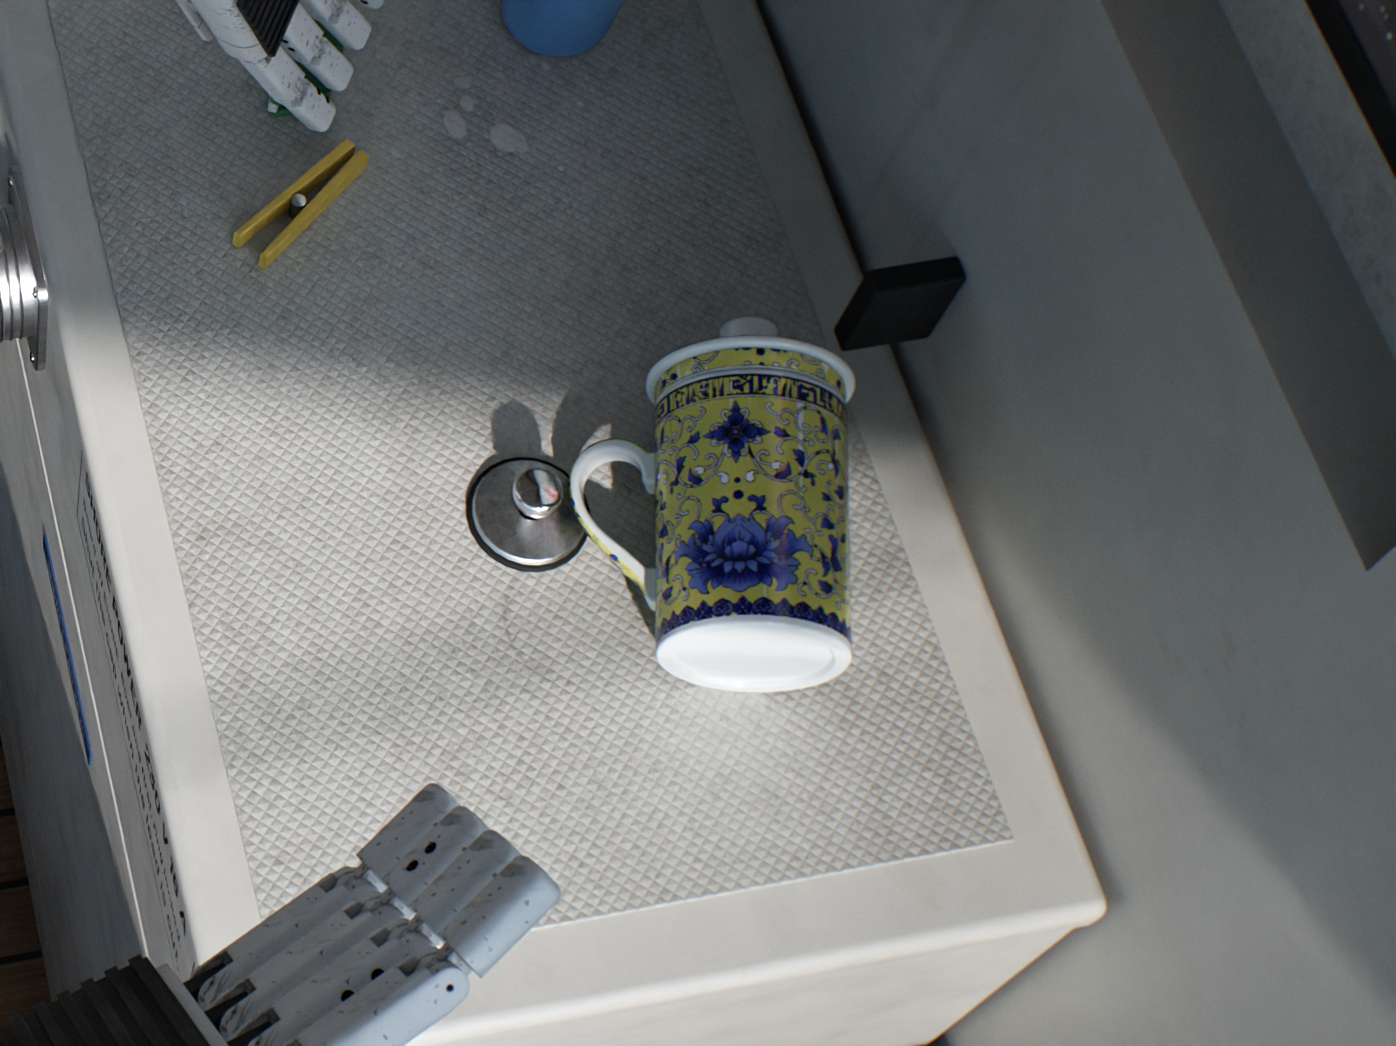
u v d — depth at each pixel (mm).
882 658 1056
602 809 1024
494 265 1140
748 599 989
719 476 1016
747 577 993
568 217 1152
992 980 1099
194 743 1036
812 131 1189
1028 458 1034
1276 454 864
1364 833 847
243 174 1161
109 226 1147
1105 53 930
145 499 1087
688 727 1041
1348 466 842
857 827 1022
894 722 1043
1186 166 896
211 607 1062
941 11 1048
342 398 1108
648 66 1191
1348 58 840
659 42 1198
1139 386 943
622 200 1157
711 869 1013
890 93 1105
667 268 1141
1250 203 889
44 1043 661
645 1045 1082
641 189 1160
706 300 1133
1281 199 890
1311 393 854
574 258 1143
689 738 1038
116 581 1073
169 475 1090
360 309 1129
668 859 1015
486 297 1133
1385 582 816
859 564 1075
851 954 1001
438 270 1139
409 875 664
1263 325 866
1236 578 899
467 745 1036
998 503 1065
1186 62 916
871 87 1122
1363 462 843
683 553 1014
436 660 1053
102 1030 656
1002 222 1025
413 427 1102
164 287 1133
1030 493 1037
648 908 1006
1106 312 957
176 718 1041
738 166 1166
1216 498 904
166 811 1027
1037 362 1015
